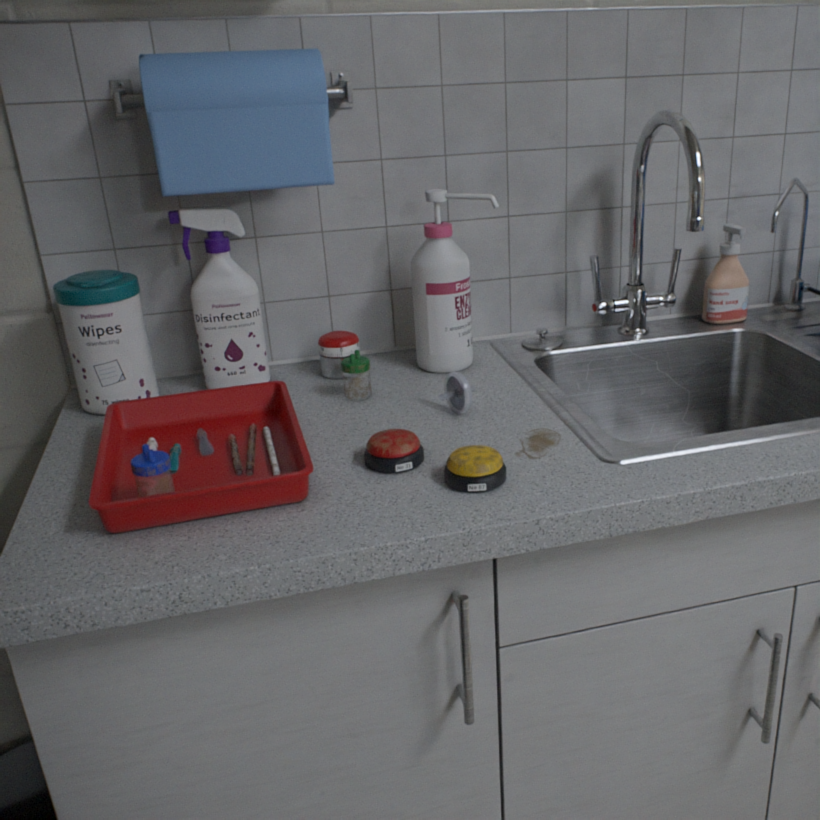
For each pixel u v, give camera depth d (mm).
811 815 1319
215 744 971
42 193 1229
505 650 1036
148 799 973
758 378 1513
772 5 1420
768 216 1564
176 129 1135
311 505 973
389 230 1384
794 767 1265
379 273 1406
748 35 1429
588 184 1448
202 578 849
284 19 1232
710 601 1098
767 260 1598
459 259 1295
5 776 1482
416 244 1405
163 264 1309
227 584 859
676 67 1415
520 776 1120
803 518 1090
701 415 1539
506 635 1028
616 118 1419
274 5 1229
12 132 1191
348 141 1317
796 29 1448
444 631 1001
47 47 1166
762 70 1458
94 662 892
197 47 1215
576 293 1516
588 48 1365
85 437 1164
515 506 957
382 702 1014
